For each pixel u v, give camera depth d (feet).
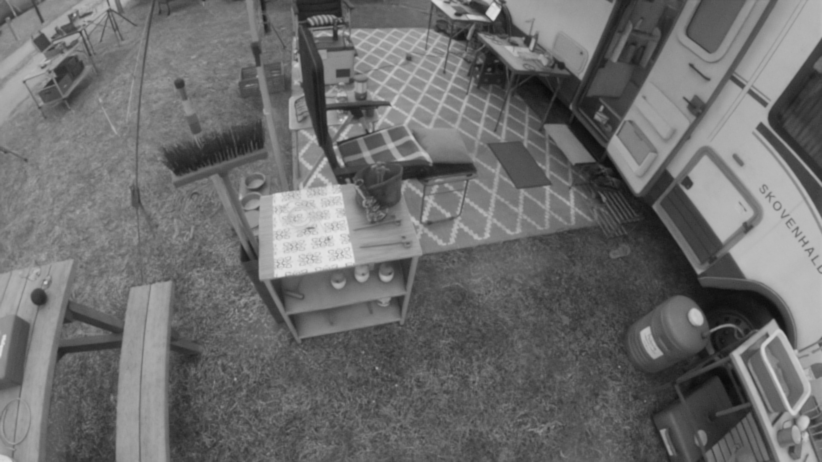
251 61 11.558
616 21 6.784
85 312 3.537
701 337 4.911
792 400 3.015
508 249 7.486
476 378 5.712
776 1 2.865
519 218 8.053
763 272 4.500
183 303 5.853
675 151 5.718
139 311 4.219
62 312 3.114
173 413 4.667
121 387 3.543
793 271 3.891
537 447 5.077
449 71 12.298
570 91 8.985
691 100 5.025
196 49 12.347
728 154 4.913
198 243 6.515
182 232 6.713
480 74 11.290
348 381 5.483
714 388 5.202
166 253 6.394
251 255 4.479
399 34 14.205
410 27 15.007
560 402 5.509
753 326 4.856
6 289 3.005
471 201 8.201
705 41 4.477
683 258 7.991
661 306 5.552
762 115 4.030
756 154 4.330
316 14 10.988
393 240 4.280
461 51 13.711
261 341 5.675
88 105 9.573
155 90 10.229
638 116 6.558
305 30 4.502
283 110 9.734
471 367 5.833
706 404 5.000
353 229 4.287
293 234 4.165
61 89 8.871
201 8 16.238
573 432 5.225
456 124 10.079
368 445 4.873
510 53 8.849
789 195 3.832
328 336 5.907
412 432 5.066
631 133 6.622
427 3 18.050
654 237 8.349
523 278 7.073
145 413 3.433
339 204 4.528
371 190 4.162
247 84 9.713
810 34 2.735
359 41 13.321
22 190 6.886
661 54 5.576
